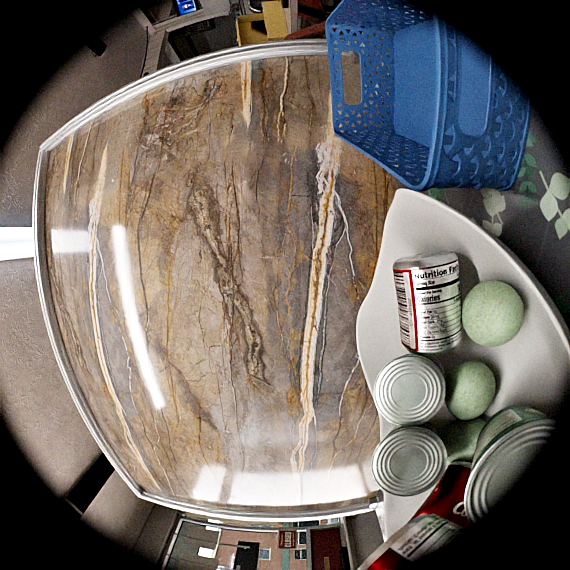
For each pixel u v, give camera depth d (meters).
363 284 0.379
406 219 0.190
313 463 0.448
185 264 0.386
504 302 0.109
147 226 0.378
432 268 0.157
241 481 0.471
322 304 0.387
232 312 0.395
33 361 0.954
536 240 0.102
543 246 0.095
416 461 0.131
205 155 0.355
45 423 0.866
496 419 0.095
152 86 0.322
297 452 0.442
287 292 0.386
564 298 0.075
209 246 0.379
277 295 0.387
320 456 0.443
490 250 0.128
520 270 0.058
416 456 0.134
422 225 0.185
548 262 0.092
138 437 0.465
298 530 1.476
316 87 0.326
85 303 0.409
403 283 0.181
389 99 0.258
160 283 0.393
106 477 1.171
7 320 0.773
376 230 0.364
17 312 0.880
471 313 0.140
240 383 0.416
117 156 0.357
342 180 0.354
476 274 0.177
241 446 0.445
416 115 0.221
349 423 0.424
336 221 0.365
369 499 0.471
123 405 0.448
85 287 0.403
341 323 0.390
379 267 0.265
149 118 0.343
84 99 1.283
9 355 0.732
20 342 0.865
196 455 0.460
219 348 0.407
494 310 0.115
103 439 0.472
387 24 0.143
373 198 0.356
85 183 0.367
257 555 1.138
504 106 0.069
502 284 0.122
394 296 0.278
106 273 0.395
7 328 0.762
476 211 0.176
